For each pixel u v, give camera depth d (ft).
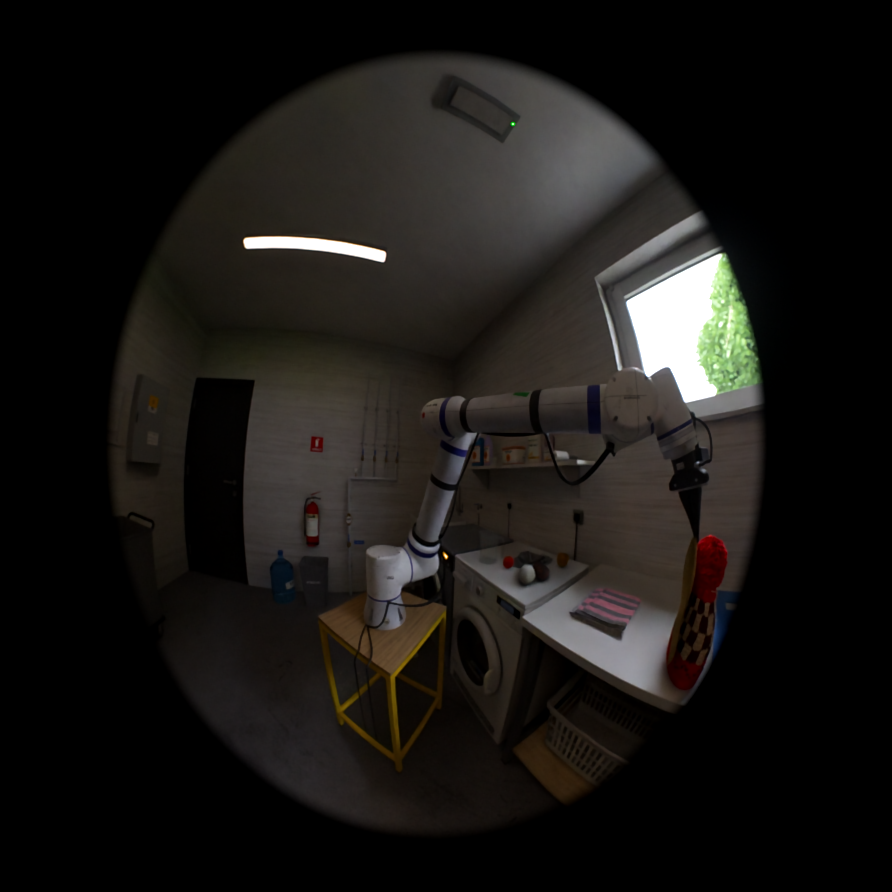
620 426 0.829
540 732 1.568
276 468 6.031
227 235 2.230
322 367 6.985
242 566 4.995
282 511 5.981
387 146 1.819
